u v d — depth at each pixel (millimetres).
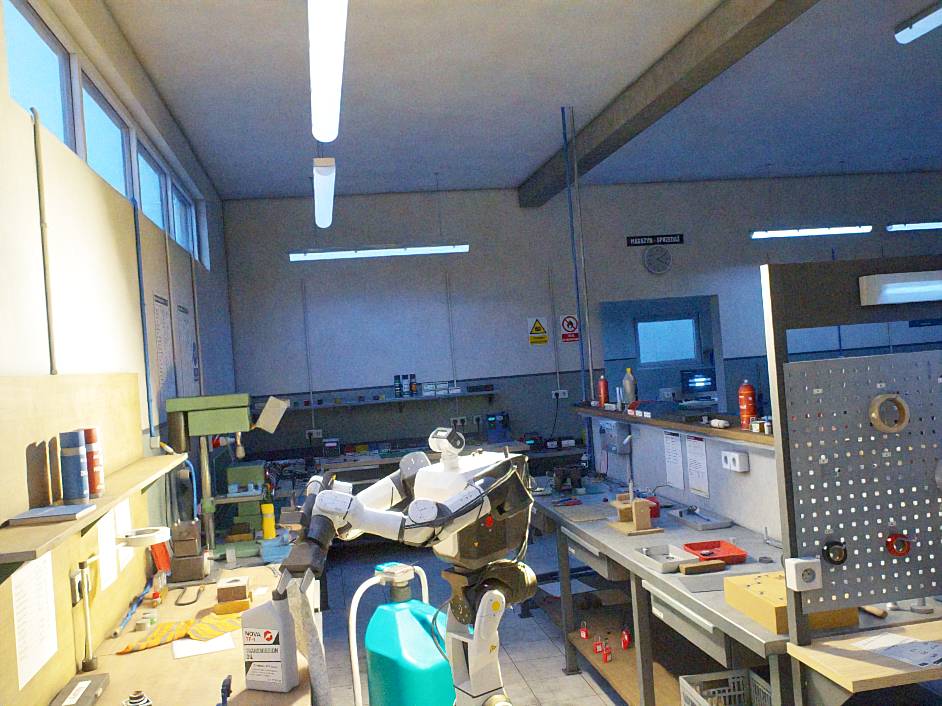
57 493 2437
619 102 5635
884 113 6638
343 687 4605
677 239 8790
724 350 8858
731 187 8910
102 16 3617
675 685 3754
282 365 8075
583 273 5802
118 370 3434
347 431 8168
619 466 5263
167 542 4183
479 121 6000
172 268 4934
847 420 2304
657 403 4404
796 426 2277
